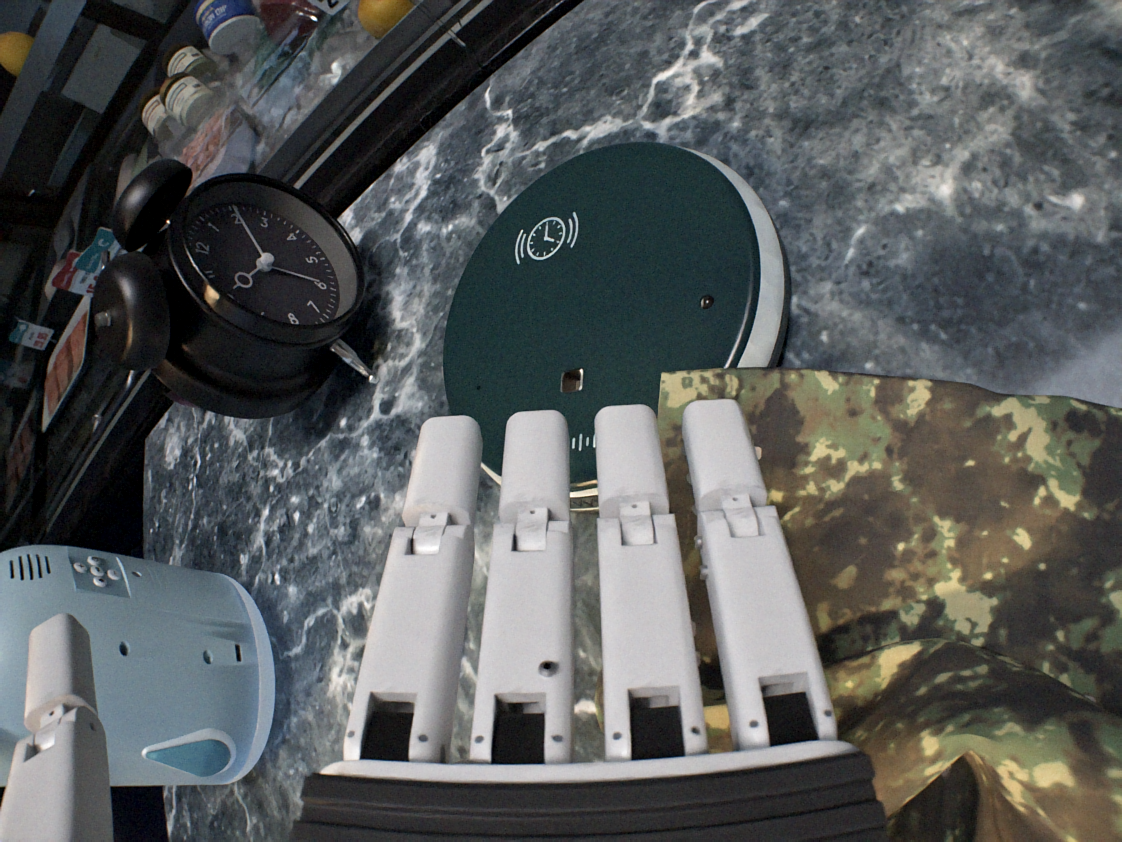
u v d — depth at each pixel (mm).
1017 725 97
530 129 319
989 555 149
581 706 219
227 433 428
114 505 928
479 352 262
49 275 1309
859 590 170
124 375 914
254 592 359
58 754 94
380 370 336
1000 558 146
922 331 183
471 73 553
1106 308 148
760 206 214
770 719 92
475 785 77
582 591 232
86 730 103
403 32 622
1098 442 140
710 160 225
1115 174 152
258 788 316
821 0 234
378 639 109
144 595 272
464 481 142
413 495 138
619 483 136
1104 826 86
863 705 149
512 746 93
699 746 89
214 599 305
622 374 218
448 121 367
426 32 621
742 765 78
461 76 560
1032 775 92
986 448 161
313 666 310
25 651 214
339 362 362
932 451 171
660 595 112
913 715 120
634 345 218
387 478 311
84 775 93
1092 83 161
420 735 94
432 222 345
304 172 692
